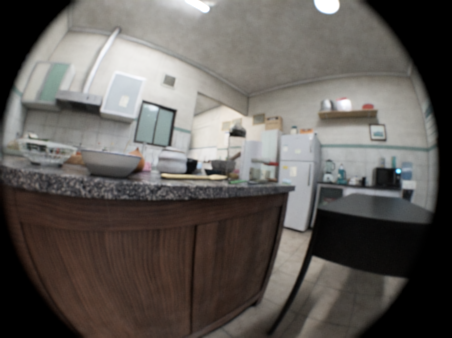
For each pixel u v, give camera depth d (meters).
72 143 1.396
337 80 2.068
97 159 0.197
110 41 1.332
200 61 2.609
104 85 1.623
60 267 0.120
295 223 2.076
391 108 1.211
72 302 0.105
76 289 0.129
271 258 0.653
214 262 0.394
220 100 3.237
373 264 0.198
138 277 0.241
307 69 2.250
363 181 1.565
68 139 1.343
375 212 0.298
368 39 0.778
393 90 1.082
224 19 1.470
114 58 1.618
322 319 0.389
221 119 4.707
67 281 0.120
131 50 1.781
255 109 3.712
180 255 0.317
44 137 1.030
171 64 2.354
